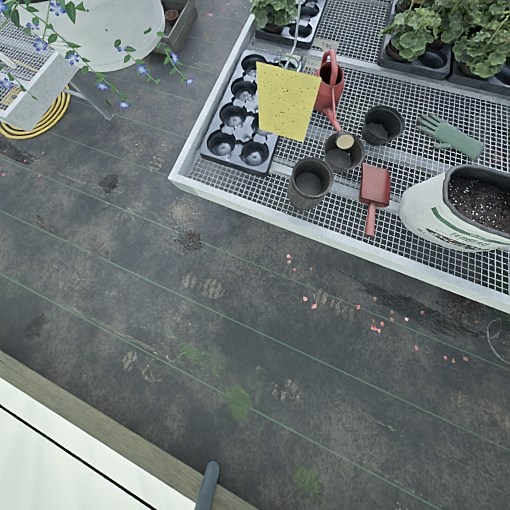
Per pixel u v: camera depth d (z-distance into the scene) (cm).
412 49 109.5
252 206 96.3
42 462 105.0
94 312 160.8
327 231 91.1
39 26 38.9
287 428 133.7
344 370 141.6
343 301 154.6
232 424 135.7
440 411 132.6
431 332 145.9
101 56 46.4
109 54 46.5
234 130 111.6
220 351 148.7
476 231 72.9
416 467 125.2
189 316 156.6
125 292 164.2
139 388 144.3
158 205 185.4
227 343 150.0
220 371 145.0
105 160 202.6
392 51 118.8
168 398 141.7
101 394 144.3
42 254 176.9
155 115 216.5
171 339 152.5
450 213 73.6
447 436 128.8
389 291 155.1
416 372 139.4
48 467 104.1
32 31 41.6
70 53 32.6
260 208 95.8
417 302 152.0
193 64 236.1
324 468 127.1
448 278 83.0
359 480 124.7
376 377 139.6
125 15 41.9
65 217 186.3
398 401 135.1
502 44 101.6
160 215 182.4
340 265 162.4
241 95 125.7
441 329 146.1
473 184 82.7
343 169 98.3
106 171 198.8
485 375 137.0
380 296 154.4
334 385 139.4
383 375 139.7
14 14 31.8
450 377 137.6
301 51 135.2
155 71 235.7
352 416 134.0
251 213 103.5
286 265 164.4
